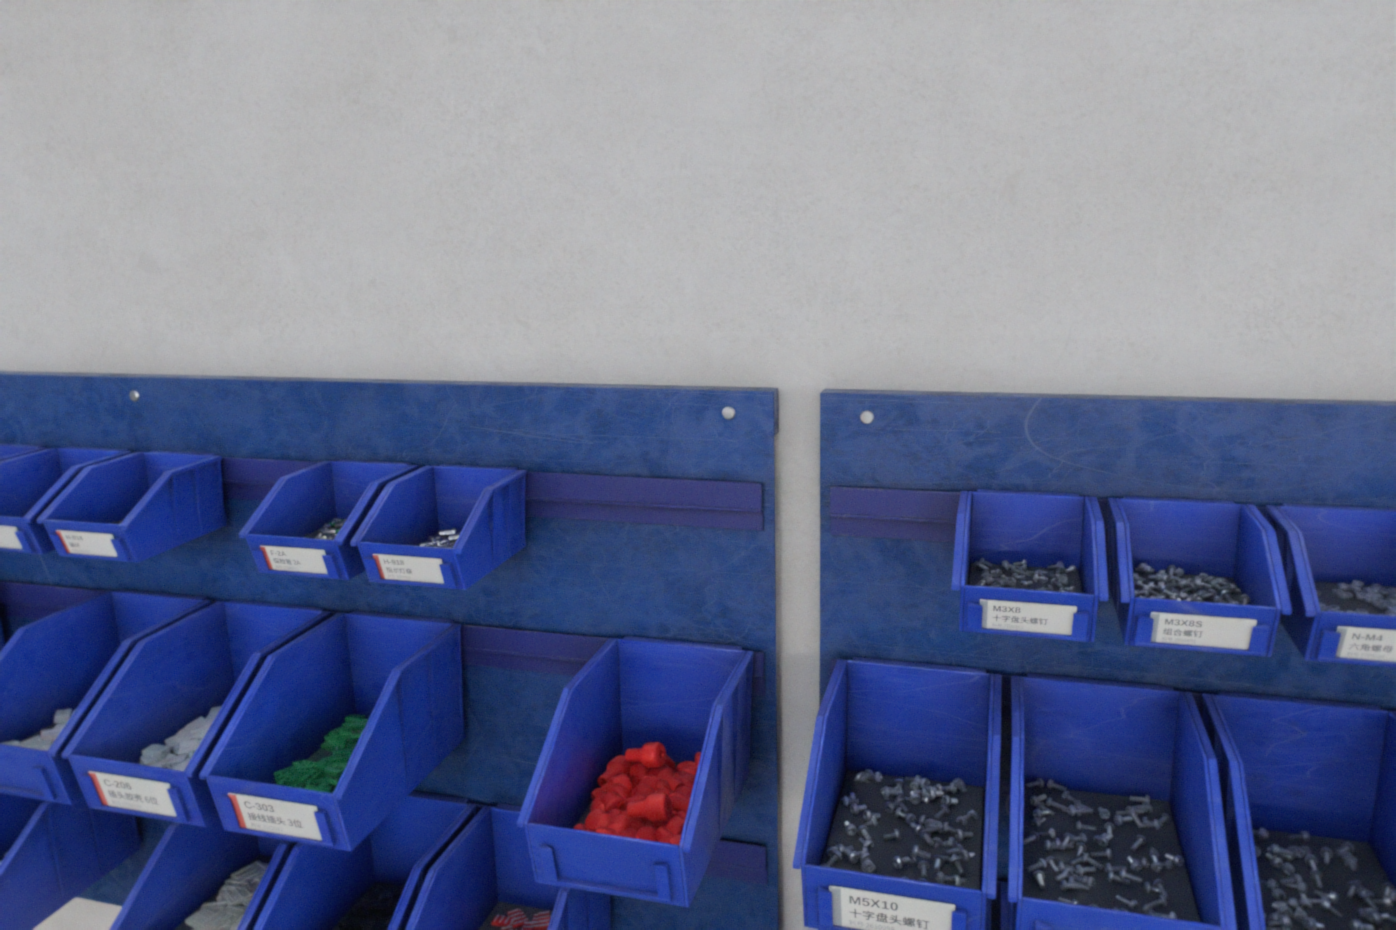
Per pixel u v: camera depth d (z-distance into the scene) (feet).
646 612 3.198
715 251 2.944
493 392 3.165
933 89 2.684
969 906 2.340
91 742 3.093
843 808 2.884
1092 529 2.491
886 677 2.982
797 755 3.252
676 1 2.811
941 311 2.811
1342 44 2.417
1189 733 2.609
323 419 3.360
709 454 3.018
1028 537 2.774
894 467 2.875
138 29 3.291
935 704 2.960
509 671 3.391
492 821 3.500
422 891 3.127
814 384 2.956
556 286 3.103
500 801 3.526
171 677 3.386
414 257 3.211
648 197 2.961
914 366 2.866
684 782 3.025
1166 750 2.807
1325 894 2.480
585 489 3.129
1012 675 2.922
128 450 3.614
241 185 3.321
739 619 3.116
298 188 3.267
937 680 2.941
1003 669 2.925
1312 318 2.568
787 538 3.089
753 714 3.179
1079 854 2.595
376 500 3.071
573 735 2.890
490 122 3.039
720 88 2.833
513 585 3.309
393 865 3.670
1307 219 2.520
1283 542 2.496
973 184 2.712
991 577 2.660
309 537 3.204
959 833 2.725
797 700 3.206
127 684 3.214
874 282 2.842
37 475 3.573
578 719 2.921
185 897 3.487
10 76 3.468
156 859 3.361
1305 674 2.703
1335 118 2.455
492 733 3.469
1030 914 2.302
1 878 3.448
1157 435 2.665
